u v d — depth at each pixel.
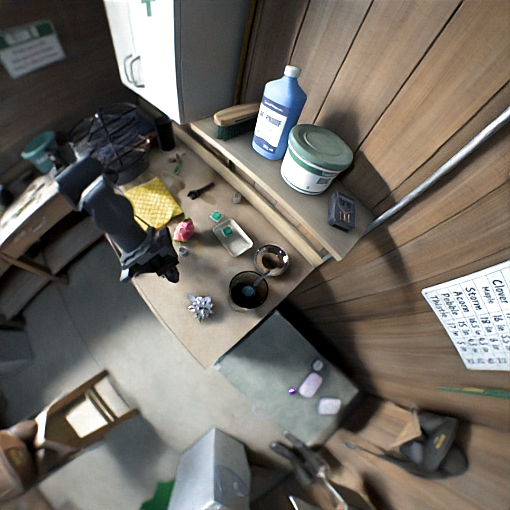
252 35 0.319
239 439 1.141
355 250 0.625
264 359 0.983
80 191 0.202
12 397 0.666
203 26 0.249
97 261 1.457
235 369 0.934
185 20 0.213
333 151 0.361
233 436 1.146
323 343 1.478
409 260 0.469
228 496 0.466
